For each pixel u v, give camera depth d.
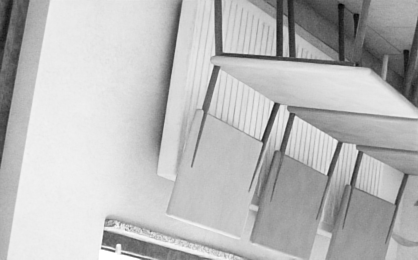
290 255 3.517
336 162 3.651
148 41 3.062
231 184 3.097
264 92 3.119
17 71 2.702
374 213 3.934
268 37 3.444
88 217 2.857
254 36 3.378
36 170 2.678
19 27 2.702
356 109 3.106
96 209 2.885
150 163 3.088
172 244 3.150
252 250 3.590
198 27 3.109
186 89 3.070
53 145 2.730
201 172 2.945
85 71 2.829
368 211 3.895
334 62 2.761
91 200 2.866
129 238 3.120
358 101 2.999
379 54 4.333
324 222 3.830
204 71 3.135
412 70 3.084
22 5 2.708
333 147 3.862
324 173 3.811
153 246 3.222
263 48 3.419
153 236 3.064
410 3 3.673
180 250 3.317
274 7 3.656
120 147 2.967
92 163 2.865
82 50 2.816
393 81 4.525
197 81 3.105
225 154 3.036
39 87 2.678
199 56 3.110
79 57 2.806
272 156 3.497
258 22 3.392
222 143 3.010
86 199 2.848
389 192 4.549
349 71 2.720
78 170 2.817
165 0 3.126
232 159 3.074
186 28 3.110
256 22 3.386
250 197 3.208
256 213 3.605
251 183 3.193
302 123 3.665
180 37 3.113
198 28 3.109
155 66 3.094
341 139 3.615
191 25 3.105
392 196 4.578
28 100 2.666
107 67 2.907
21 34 2.709
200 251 3.274
